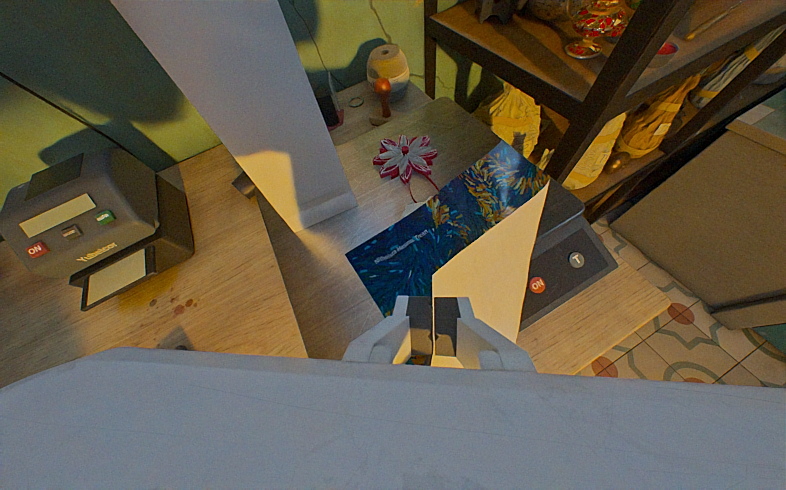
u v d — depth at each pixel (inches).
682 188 32.99
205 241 14.15
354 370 2.15
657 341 35.77
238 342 11.07
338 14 16.26
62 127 14.05
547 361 9.19
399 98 18.11
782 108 25.76
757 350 33.79
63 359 11.80
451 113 13.38
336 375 2.09
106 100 14.09
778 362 32.90
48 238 10.32
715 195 30.49
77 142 14.81
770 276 29.70
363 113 17.98
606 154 22.54
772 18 13.11
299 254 10.33
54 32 11.61
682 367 33.97
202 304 12.23
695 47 13.04
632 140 26.15
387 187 11.46
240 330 11.33
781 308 29.35
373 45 18.69
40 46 11.71
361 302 8.99
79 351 11.89
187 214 14.90
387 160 11.91
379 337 2.98
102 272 11.40
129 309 12.64
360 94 19.20
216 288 12.56
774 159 25.28
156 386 2.10
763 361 33.15
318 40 16.80
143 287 13.18
